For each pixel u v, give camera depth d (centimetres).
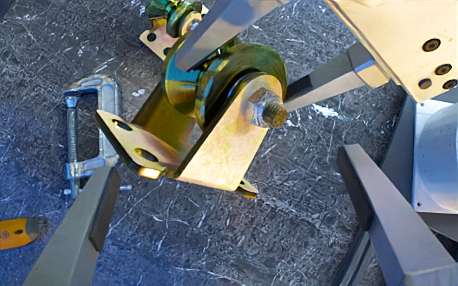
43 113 37.0
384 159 35.0
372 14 10.1
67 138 36.6
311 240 35.8
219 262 35.1
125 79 38.0
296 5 40.4
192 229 35.6
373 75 14.9
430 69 12.5
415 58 11.9
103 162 34.9
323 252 35.6
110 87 36.3
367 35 10.9
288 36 39.6
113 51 38.5
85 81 36.1
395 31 10.7
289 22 40.0
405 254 7.6
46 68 37.9
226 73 13.6
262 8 11.6
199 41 13.1
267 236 35.7
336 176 37.1
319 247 35.7
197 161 14.1
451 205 31.8
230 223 35.8
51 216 35.1
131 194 35.9
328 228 36.1
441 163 30.0
